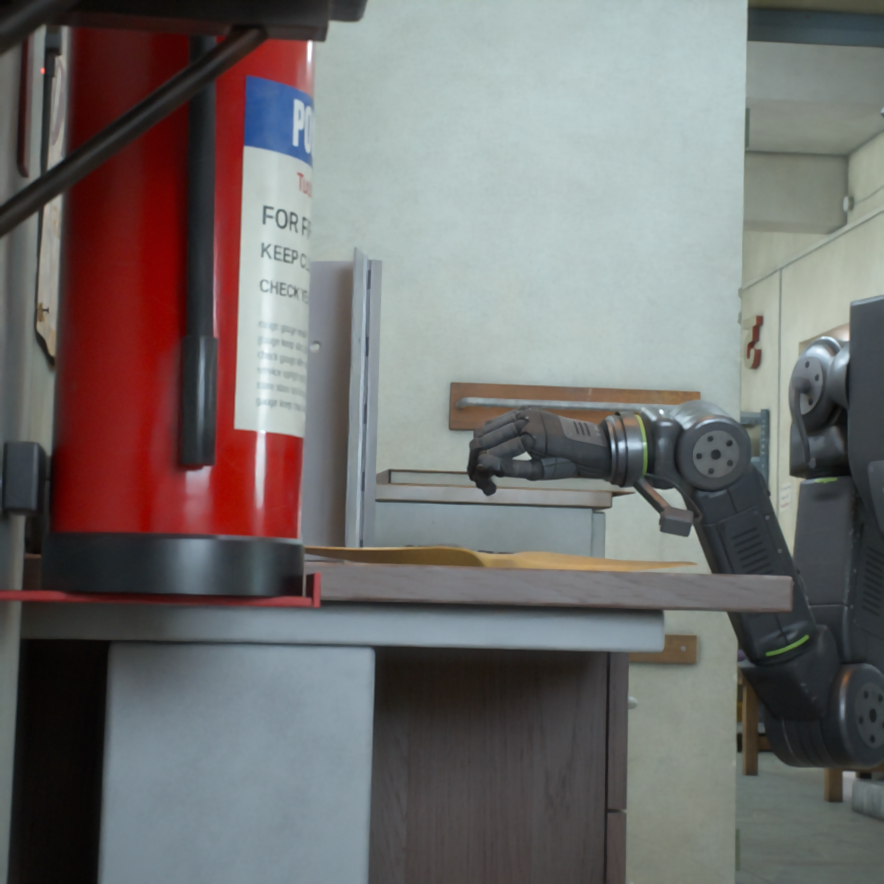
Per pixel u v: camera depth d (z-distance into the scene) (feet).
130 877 4.710
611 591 4.750
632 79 15.321
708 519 6.048
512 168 15.168
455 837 6.120
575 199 15.202
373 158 15.060
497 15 15.246
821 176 35.577
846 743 6.220
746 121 16.278
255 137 3.985
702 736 14.993
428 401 14.964
